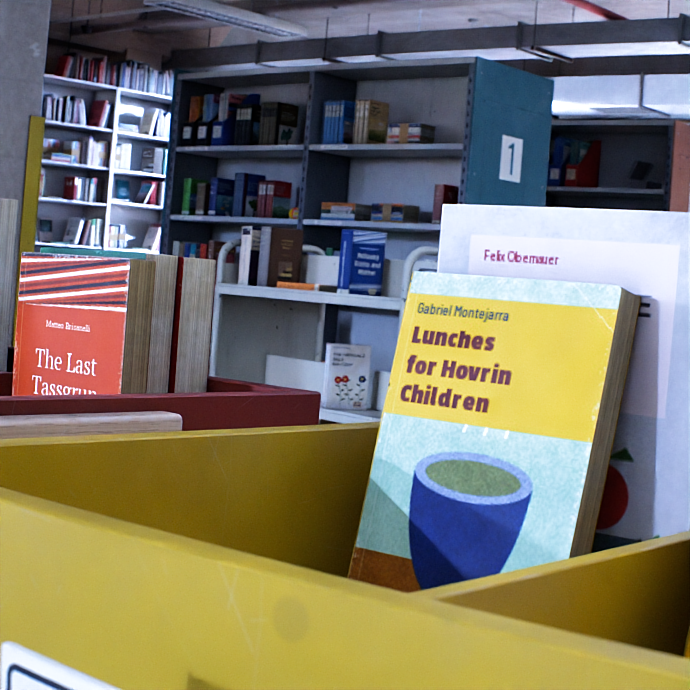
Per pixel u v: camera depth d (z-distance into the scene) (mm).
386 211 6144
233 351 4371
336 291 4061
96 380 827
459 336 600
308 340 4562
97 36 11036
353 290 3926
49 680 298
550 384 566
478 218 624
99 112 10481
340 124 6292
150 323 826
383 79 6442
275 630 315
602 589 413
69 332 844
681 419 558
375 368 6468
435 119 6260
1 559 383
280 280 4239
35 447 507
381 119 6260
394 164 6409
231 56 11216
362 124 6210
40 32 2345
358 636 299
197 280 862
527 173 6108
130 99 10966
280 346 4490
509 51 9617
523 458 567
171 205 6933
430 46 9921
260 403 793
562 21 11188
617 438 577
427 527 588
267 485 608
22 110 2335
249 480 599
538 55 9604
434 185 6261
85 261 835
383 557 599
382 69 6136
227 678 325
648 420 568
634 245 573
